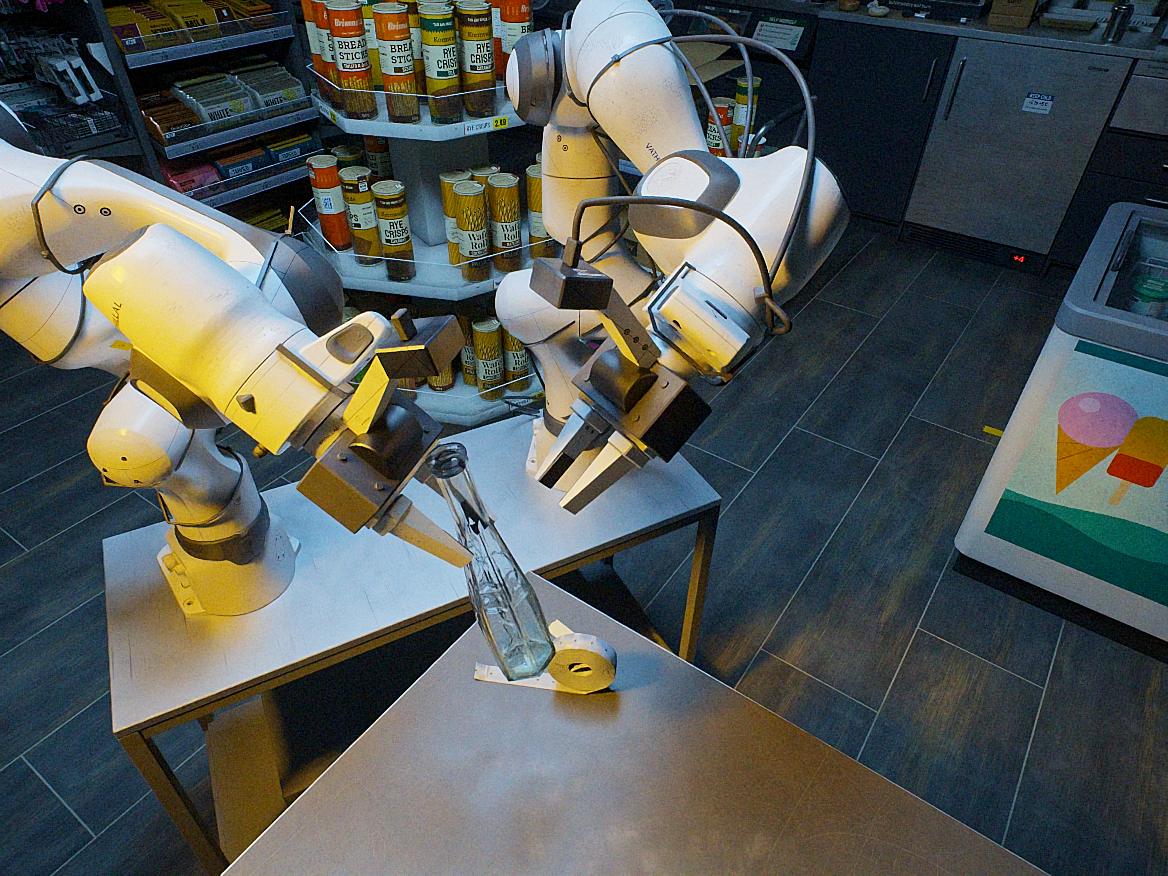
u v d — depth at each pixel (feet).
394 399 1.994
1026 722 6.009
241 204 10.359
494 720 2.651
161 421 2.919
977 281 11.603
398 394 2.018
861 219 12.938
